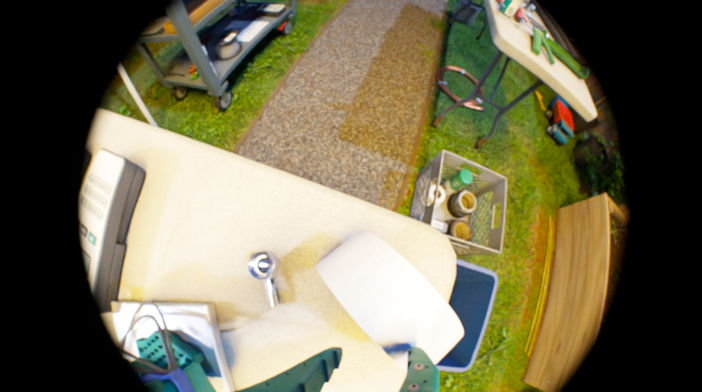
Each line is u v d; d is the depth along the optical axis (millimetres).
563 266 972
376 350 196
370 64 1233
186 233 199
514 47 388
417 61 1298
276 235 212
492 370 872
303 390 63
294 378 66
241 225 209
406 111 1160
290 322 193
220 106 965
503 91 1361
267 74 1128
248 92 1084
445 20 1539
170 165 213
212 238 202
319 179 1013
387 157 1081
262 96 1086
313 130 1070
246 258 203
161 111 998
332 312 201
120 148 207
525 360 896
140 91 1015
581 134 1474
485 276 745
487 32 1599
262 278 176
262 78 1117
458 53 1399
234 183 219
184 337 157
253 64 1095
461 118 1210
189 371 113
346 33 1294
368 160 1065
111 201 150
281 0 1367
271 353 183
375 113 1138
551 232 1100
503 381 854
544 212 1142
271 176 225
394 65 1257
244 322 187
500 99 1317
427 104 1191
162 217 198
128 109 967
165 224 197
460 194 957
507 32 396
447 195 1005
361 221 225
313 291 203
